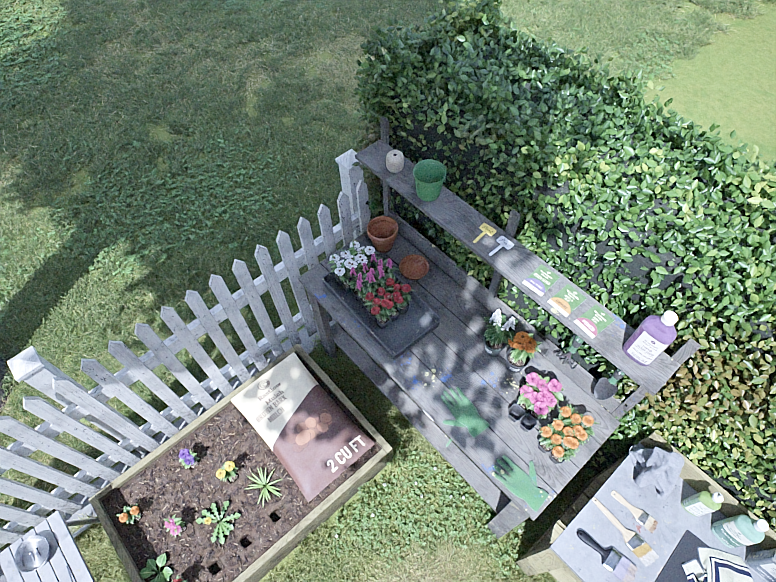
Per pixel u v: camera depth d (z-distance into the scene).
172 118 4.402
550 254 1.836
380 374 2.839
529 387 1.971
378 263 2.284
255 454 2.651
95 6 5.557
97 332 3.291
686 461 1.872
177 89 4.630
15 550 2.149
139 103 4.534
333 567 2.528
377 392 3.000
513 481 1.928
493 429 2.048
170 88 4.659
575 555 1.819
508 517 2.188
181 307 3.372
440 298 2.391
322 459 2.509
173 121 4.416
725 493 1.807
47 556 2.108
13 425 1.964
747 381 1.468
